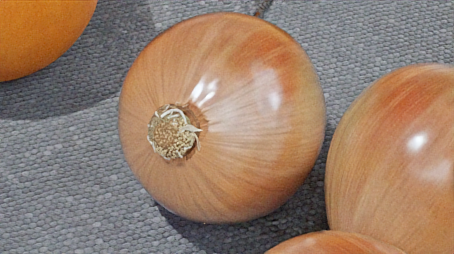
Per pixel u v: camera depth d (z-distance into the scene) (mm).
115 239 458
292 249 369
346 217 411
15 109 504
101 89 513
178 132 405
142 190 475
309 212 469
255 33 424
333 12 548
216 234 461
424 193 392
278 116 412
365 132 405
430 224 394
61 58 525
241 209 424
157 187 428
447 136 393
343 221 413
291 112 415
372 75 521
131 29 539
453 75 411
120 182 478
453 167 390
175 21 543
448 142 392
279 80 415
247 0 553
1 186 475
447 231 394
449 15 548
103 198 472
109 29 538
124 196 473
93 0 485
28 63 477
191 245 457
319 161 487
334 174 417
